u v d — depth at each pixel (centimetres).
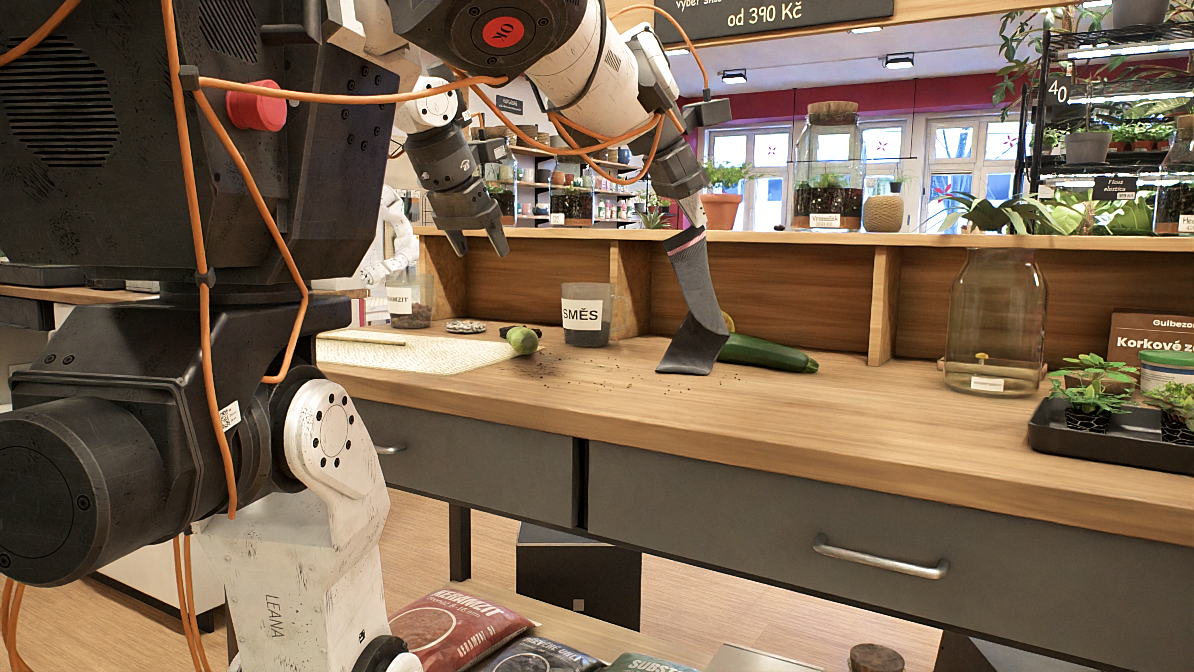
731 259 153.0
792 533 83.3
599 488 95.7
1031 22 629.5
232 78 48.9
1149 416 85.0
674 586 242.6
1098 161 259.6
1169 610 66.3
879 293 124.9
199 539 72.0
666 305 161.5
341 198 60.9
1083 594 69.6
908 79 867.6
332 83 56.1
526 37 55.6
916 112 899.0
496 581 244.2
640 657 150.4
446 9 52.3
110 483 46.2
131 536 48.6
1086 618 69.6
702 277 115.0
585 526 100.3
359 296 242.9
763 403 98.0
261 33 51.4
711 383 110.5
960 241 117.0
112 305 57.3
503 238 119.7
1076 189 362.9
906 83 869.7
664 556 94.6
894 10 128.4
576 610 195.5
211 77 47.0
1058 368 125.9
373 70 61.1
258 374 58.1
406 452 112.7
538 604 184.0
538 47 56.8
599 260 168.8
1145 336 110.2
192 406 51.3
